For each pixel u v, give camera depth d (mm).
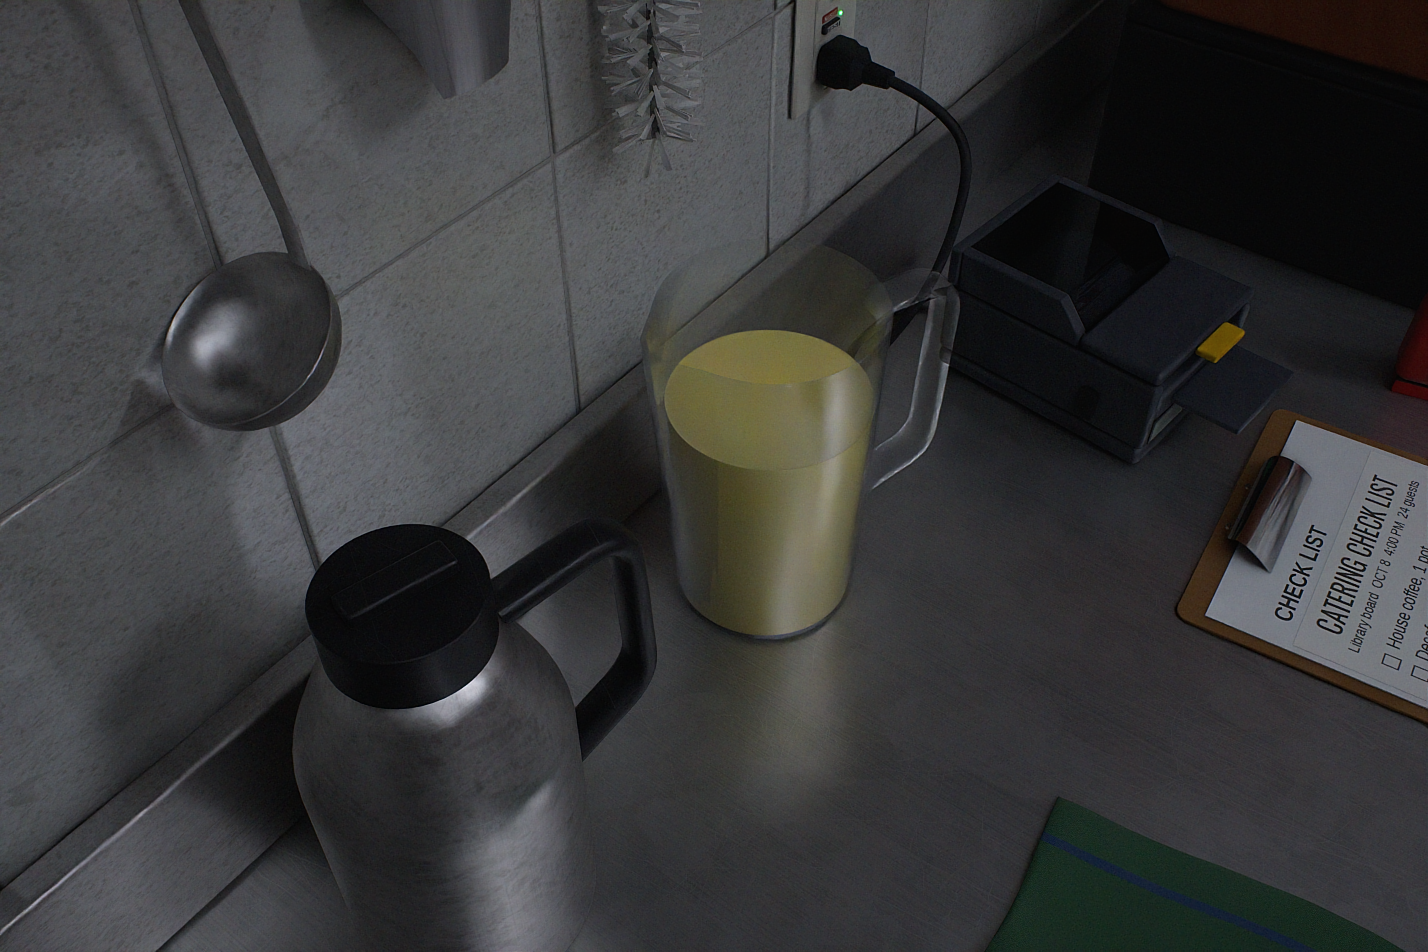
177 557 614
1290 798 747
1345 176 1021
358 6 561
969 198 1147
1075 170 1194
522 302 742
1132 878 708
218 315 563
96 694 610
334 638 522
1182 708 789
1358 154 1005
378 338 660
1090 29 1208
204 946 690
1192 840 729
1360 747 770
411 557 541
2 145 463
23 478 528
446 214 661
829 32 873
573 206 742
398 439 706
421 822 556
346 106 579
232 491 624
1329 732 777
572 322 791
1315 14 976
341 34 560
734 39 803
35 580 554
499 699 557
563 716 597
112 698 619
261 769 690
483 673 553
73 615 579
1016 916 692
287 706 685
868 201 990
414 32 540
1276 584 850
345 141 587
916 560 872
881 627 833
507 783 566
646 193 794
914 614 840
